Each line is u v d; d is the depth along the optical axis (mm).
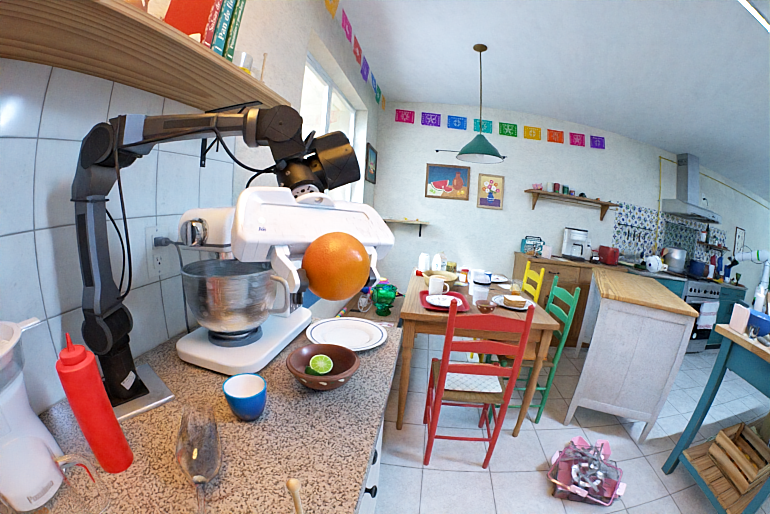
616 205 2447
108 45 216
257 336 588
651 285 1582
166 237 539
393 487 1142
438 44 1593
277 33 838
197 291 475
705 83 850
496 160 1763
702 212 1969
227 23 391
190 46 308
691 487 688
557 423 1535
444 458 1333
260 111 327
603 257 2546
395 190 3010
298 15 936
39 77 165
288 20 878
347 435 386
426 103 2764
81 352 202
